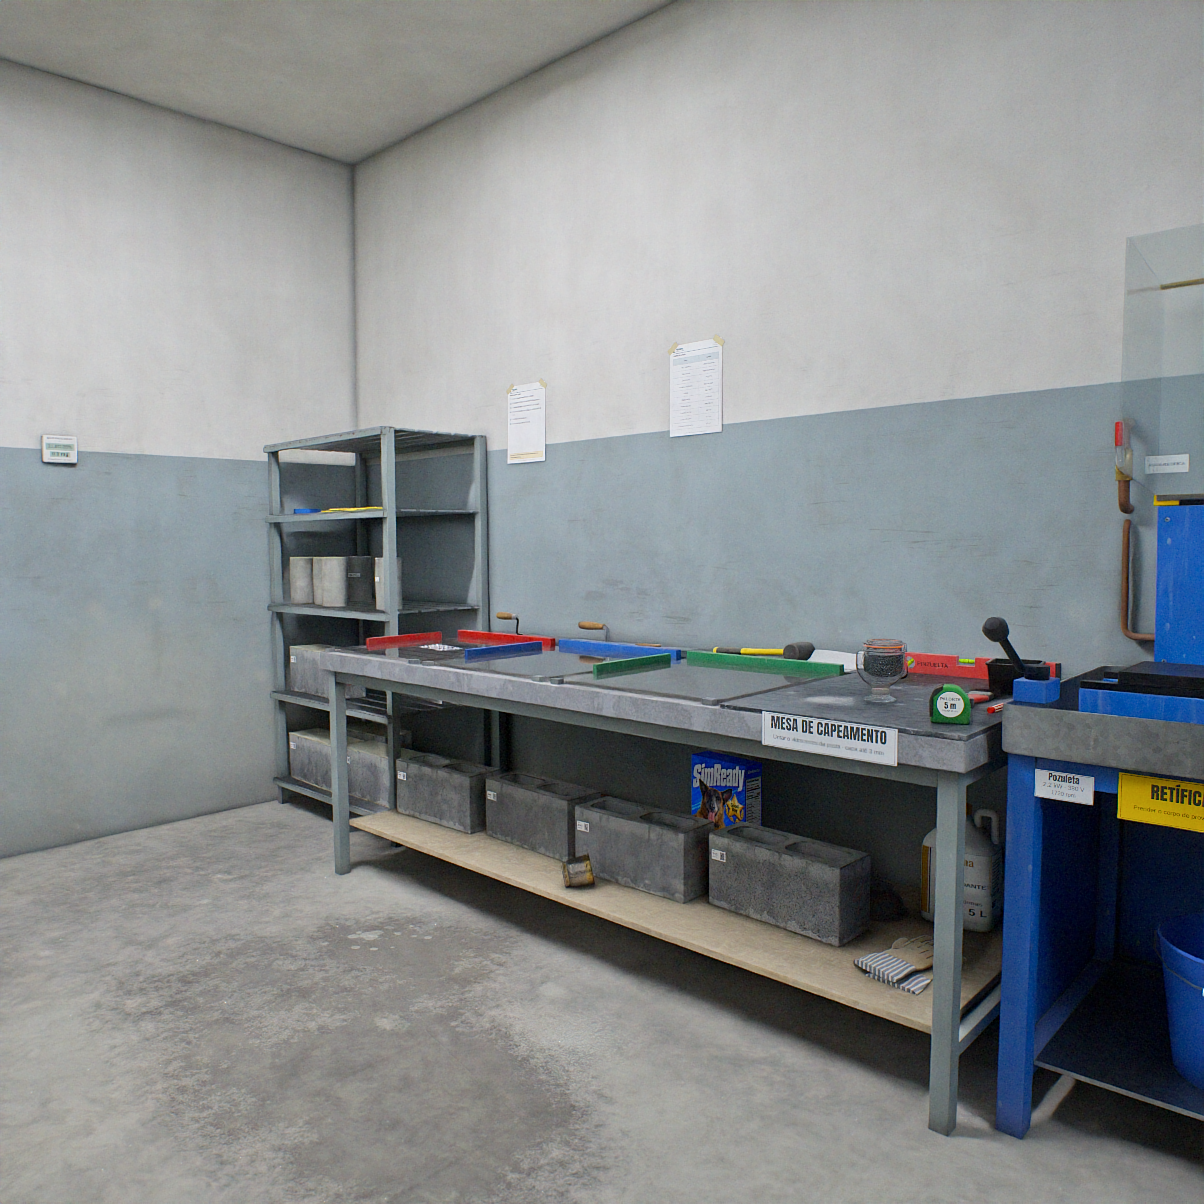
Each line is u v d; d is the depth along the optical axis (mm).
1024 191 2285
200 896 2975
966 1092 1866
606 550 3315
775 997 2289
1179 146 2046
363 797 3688
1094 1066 1703
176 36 3132
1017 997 1703
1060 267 2238
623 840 2546
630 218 3166
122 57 3256
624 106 3160
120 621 3615
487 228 3671
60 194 3395
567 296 3388
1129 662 2178
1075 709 2012
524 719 3655
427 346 3969
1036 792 1666
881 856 2641
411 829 3074
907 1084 1901
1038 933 1719
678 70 2996
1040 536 2305
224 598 3923
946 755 1677
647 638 3203
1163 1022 1851
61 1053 2026
